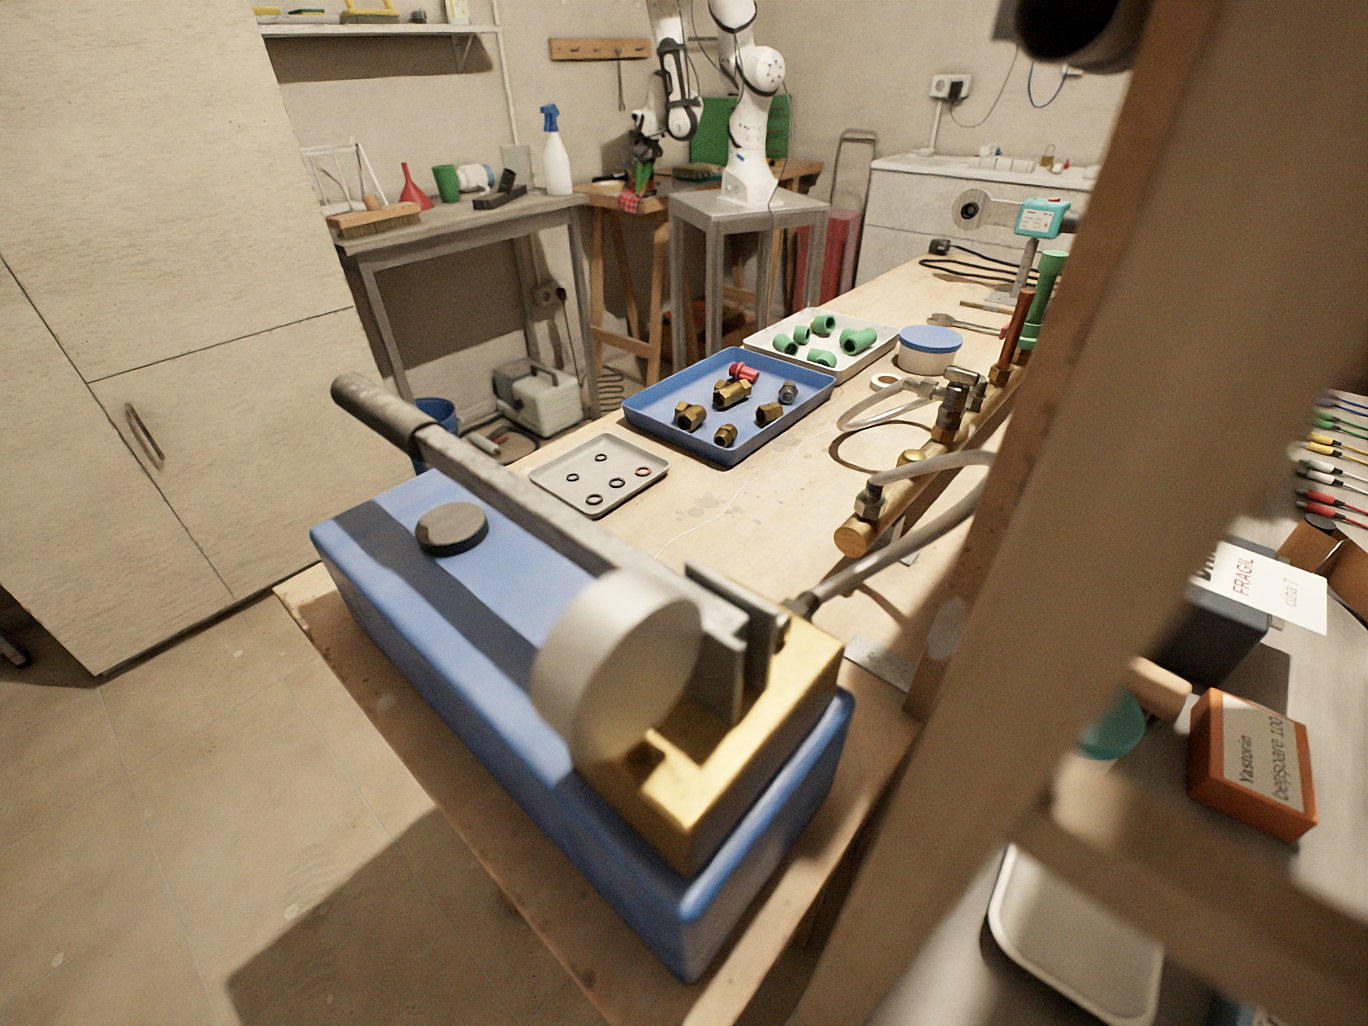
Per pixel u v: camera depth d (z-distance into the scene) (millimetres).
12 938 988
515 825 376
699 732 254
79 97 994
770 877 348
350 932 1001
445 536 418
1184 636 457
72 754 1271
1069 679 95
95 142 1031
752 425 769
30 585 1210
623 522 620
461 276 2137
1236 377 63
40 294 1056
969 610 352
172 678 1433
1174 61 188
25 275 1032
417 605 382
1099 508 79
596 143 2332
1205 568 74
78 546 1248
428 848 1111
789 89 2671
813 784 321
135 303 1164
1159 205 61
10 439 1101
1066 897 347
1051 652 95
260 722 1333
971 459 415
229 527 1468
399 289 1989
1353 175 50
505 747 310
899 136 2463
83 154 1026
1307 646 494
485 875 1072
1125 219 217
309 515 1612
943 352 851
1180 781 405
